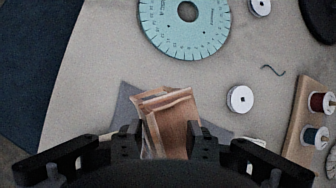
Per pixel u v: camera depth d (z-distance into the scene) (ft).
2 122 1.848
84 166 0.455
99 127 1.208
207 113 1.360
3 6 1.823
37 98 1.935
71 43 1.161
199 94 1.344
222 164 0.458
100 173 0.182
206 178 0.165
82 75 1.180
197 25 1.297
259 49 1.447
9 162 3.211
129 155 0.356
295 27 1.536
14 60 1.869
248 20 1.423
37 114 1.937
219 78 1.374
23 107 1.902
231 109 1.392
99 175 0.179
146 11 1.223
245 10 1.417
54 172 0.339
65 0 1.972
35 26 1.910
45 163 0.342
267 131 1.479
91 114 1.196
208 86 1.357
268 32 1.466
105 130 1.216
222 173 0.179
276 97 1.492
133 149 0.378
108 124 1.220
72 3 1.990
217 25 1.329
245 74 1.421
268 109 1.475
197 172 0.171
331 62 1.661
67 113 1.164
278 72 1.493
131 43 1.241
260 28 1.449
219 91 1.376
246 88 1.372
